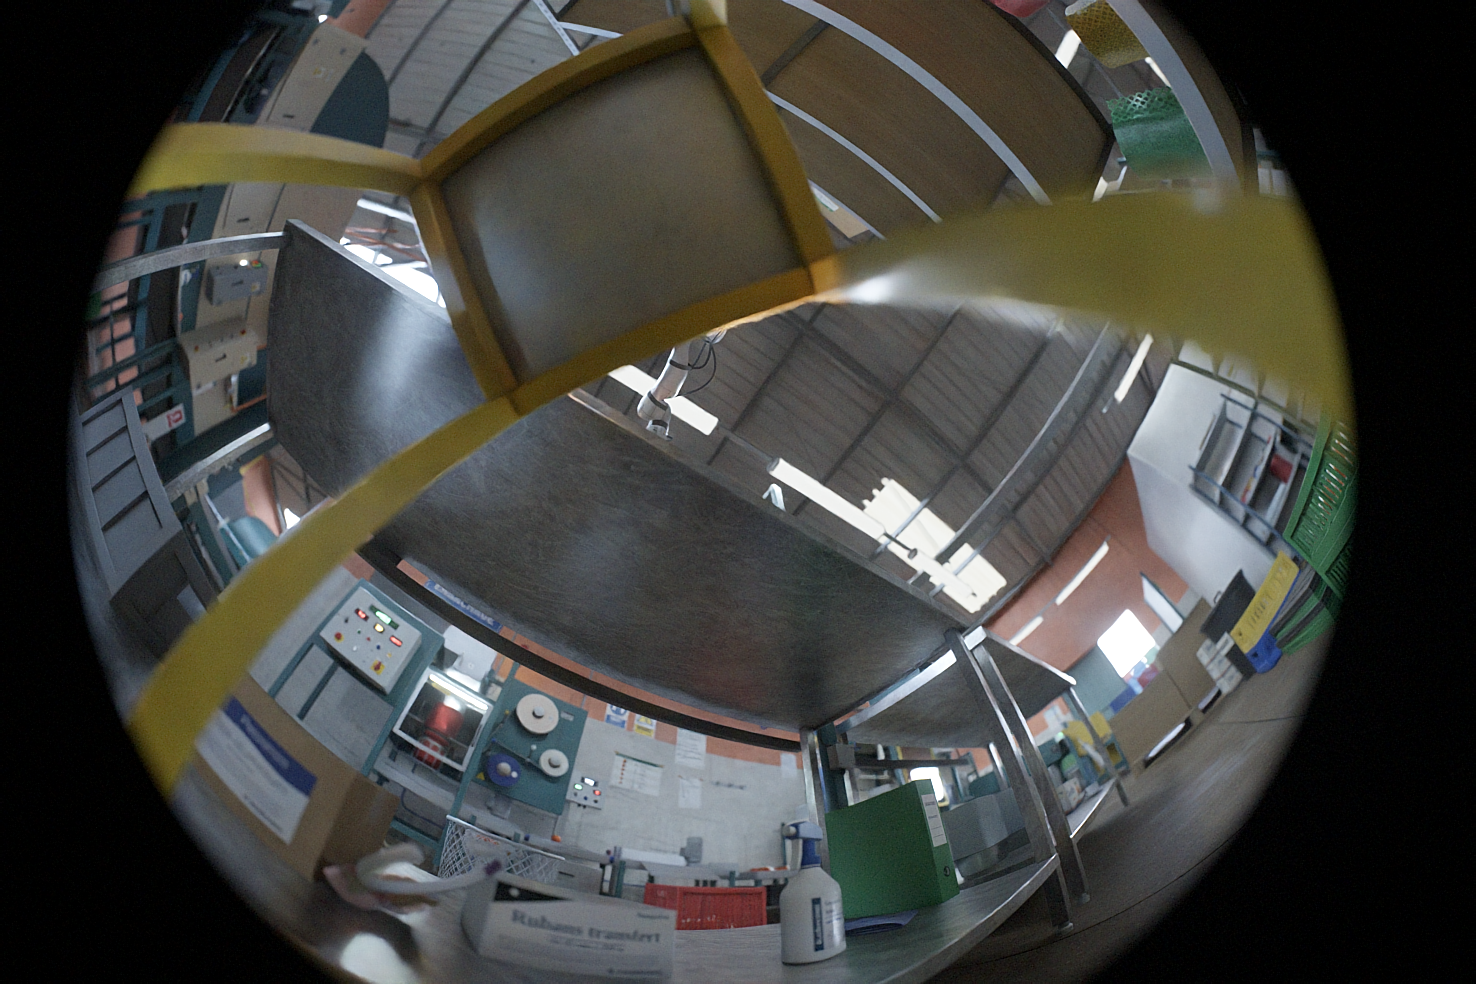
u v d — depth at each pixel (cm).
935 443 537.1
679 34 19.4
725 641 78.2
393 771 86.7
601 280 34.8
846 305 500.7
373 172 17.9
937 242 10.5
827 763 88.7
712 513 62.9
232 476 267.8
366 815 12.2
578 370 35.7
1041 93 26.6
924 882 29.1
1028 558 557.3
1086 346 409.5
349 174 15.5
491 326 36.4
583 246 33.1
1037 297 6.8
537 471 60.5
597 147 28.1
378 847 12.8
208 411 98.5
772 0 46.5
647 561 68.1
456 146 23.8
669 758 244.4
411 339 49.8
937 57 29.3
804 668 83.1
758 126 24.6
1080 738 170.9
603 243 33.0
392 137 286.5
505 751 151.7
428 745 114.9
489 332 35.8
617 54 20.3
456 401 55.0
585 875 95.3
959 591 333.6
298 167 9.3
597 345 37.9
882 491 584.7
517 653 77.5
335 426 57.5
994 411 499.0
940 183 72.4
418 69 220.0
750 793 243.9
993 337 459.5
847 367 513.3
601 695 81.9
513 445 58.4
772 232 32.3
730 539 65.2
